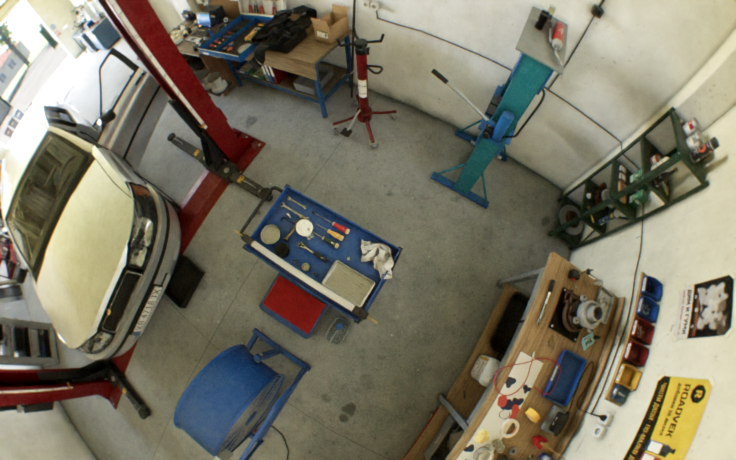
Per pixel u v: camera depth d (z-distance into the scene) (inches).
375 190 97.40
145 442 69.50
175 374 79.48
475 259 89.30
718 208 24.03
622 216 63.11
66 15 119.03
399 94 105.25
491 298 85.33
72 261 53.79
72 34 146.67
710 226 25.99
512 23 52.60
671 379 23.87
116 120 74.82
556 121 71.74
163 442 70.41
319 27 74.89
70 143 61.20
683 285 30.48
